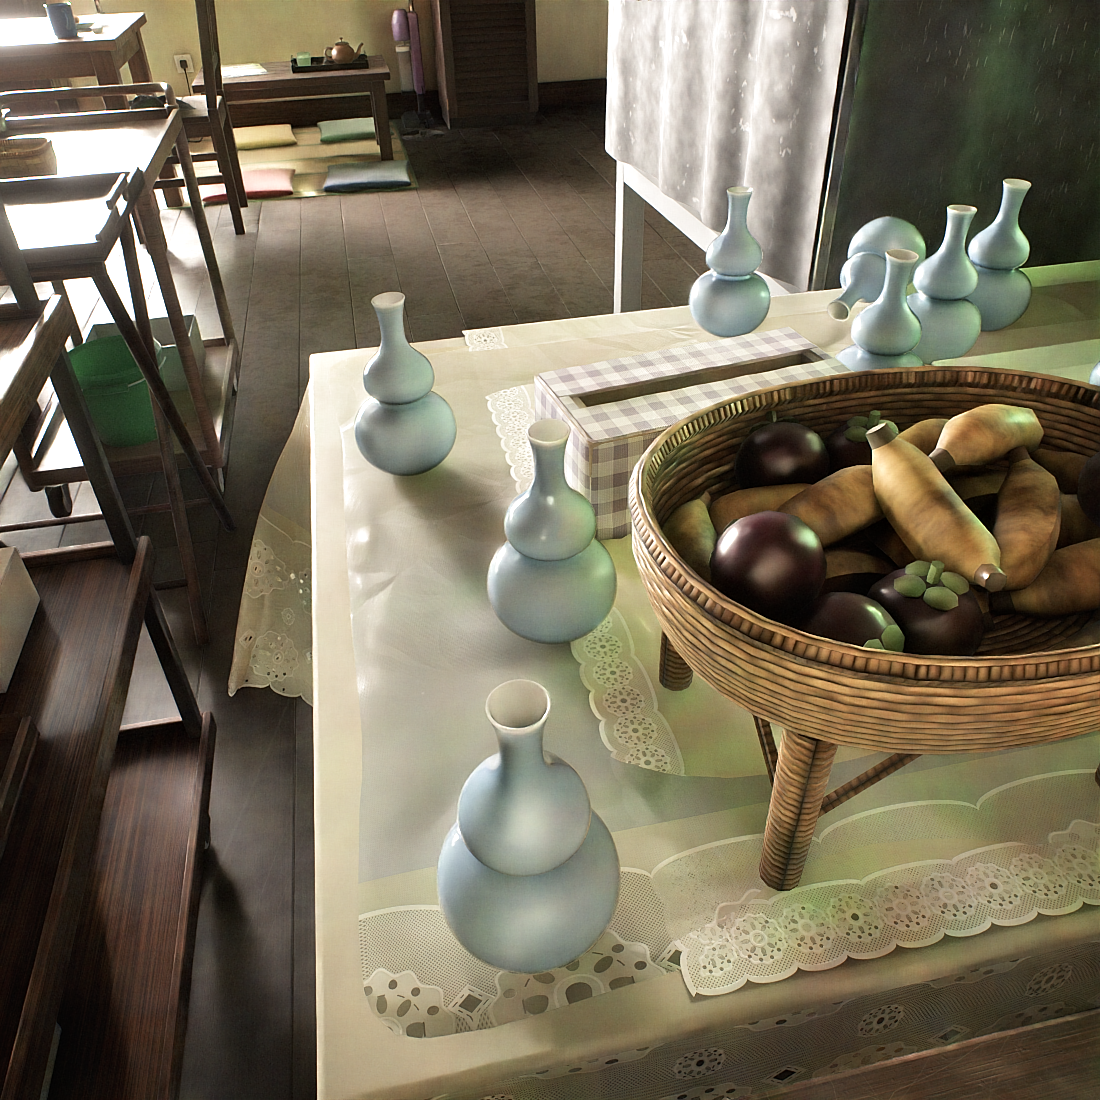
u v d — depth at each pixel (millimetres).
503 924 403
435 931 460
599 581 597
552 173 4322
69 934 754
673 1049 428
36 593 1087
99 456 1057
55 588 1113
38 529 2059
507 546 619
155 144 1881
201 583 1884
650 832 505
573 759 548
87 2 4728
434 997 434
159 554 1969
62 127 2136
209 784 1285
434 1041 419
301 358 2748
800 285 1225
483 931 406
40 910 765
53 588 1113
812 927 458
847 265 1060
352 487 798
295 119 5234
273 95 4254
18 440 1931
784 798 434
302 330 2916
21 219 1437
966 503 500
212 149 4866
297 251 3525
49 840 820
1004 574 407
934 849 491
